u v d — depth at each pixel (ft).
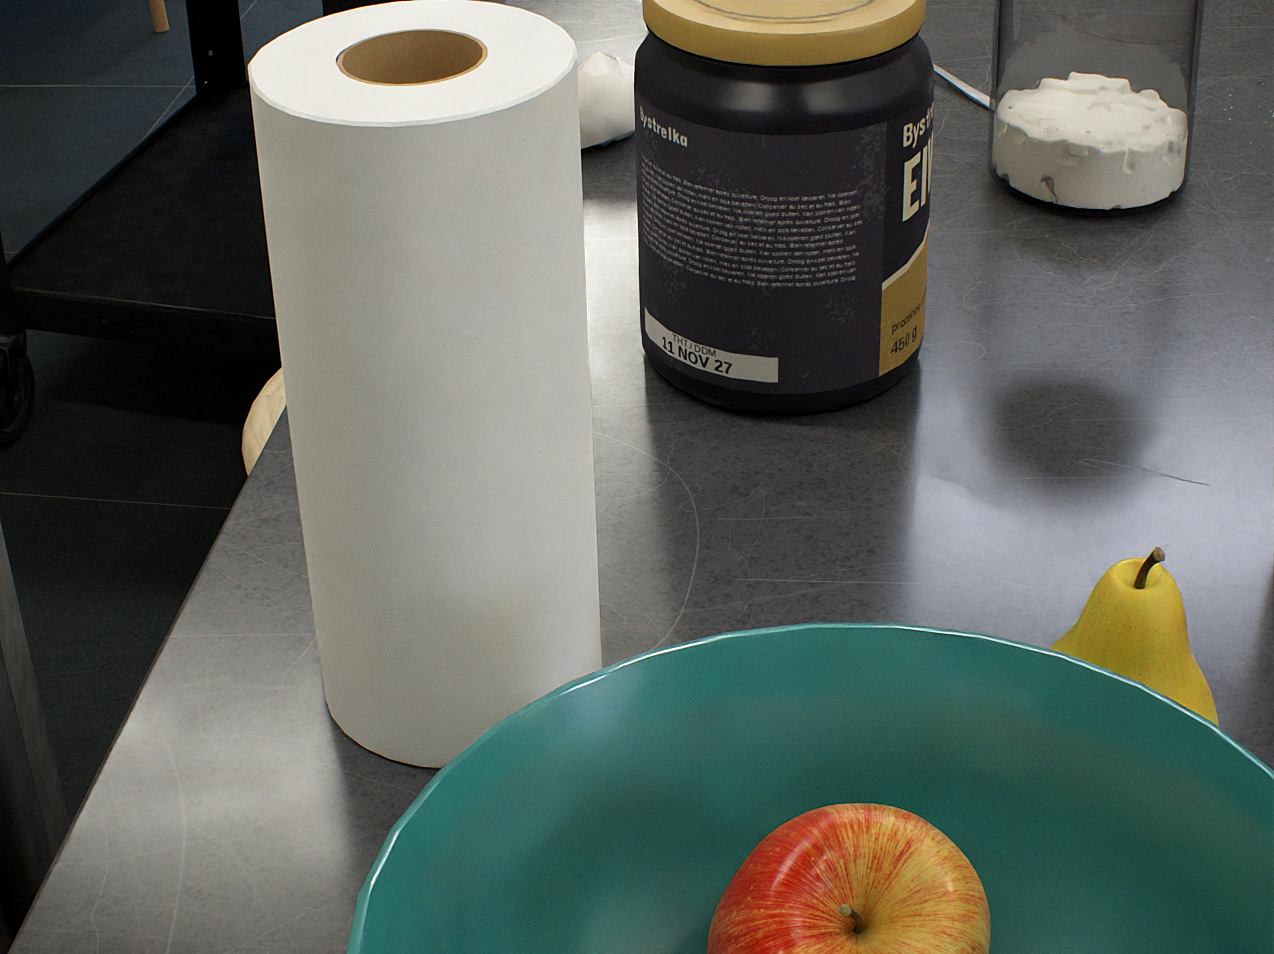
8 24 12.821
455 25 2.151
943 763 2.025
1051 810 1.988
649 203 2.891
